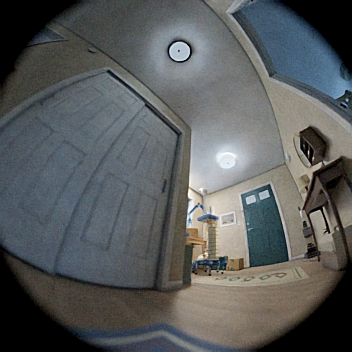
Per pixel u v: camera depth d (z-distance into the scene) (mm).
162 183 1252
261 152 2508
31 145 416
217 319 262
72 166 622
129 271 632
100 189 763
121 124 1082
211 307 390
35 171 413
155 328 194
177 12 789
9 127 281
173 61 1389
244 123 2048
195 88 1699
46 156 490
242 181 3439
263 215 2461
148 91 1718
